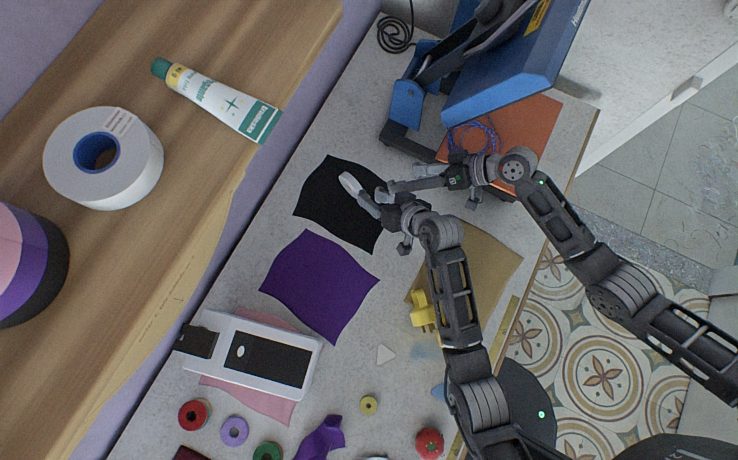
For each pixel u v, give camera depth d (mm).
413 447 888
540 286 1884
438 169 909
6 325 310
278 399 904
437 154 956
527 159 724
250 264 981
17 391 307
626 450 679
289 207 1022
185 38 395
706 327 646
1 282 273
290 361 801
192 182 356
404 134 1044
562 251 755
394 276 985
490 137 973
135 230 343
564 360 1800
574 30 615
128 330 322
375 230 1014
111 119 342
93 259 335
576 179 2033
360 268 987
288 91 390
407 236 807
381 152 1071
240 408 896
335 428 861
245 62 390
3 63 347
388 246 1005
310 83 1000
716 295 1853
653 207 2007
